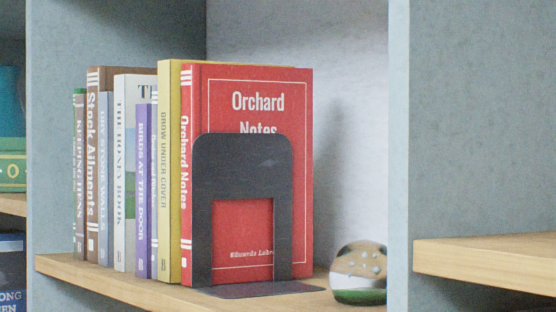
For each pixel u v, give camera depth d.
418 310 0.671
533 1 0.722
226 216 1.058
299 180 1.106
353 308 0.922
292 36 1.281
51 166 1.361
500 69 0.706
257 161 1.071
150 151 1.109
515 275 0.586
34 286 1.352
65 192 1.372
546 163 0.732
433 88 0.674
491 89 0.702
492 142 0.704
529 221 0.724
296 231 1.105
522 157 0.719
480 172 0.698
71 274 1.228
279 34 1.308
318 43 1.230
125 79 1.160
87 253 1.280
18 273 1.792
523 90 0.719
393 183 0.677
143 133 1.114
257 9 1.356
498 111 0.706
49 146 1.359
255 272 1.079
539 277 0.570
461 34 0.686
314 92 1.239
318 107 1.232
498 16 0.704
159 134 1.078
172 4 1.452
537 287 0.571
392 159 0.677
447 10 0.679
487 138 0.701
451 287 0.686
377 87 1.129
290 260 1.096
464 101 0.689
